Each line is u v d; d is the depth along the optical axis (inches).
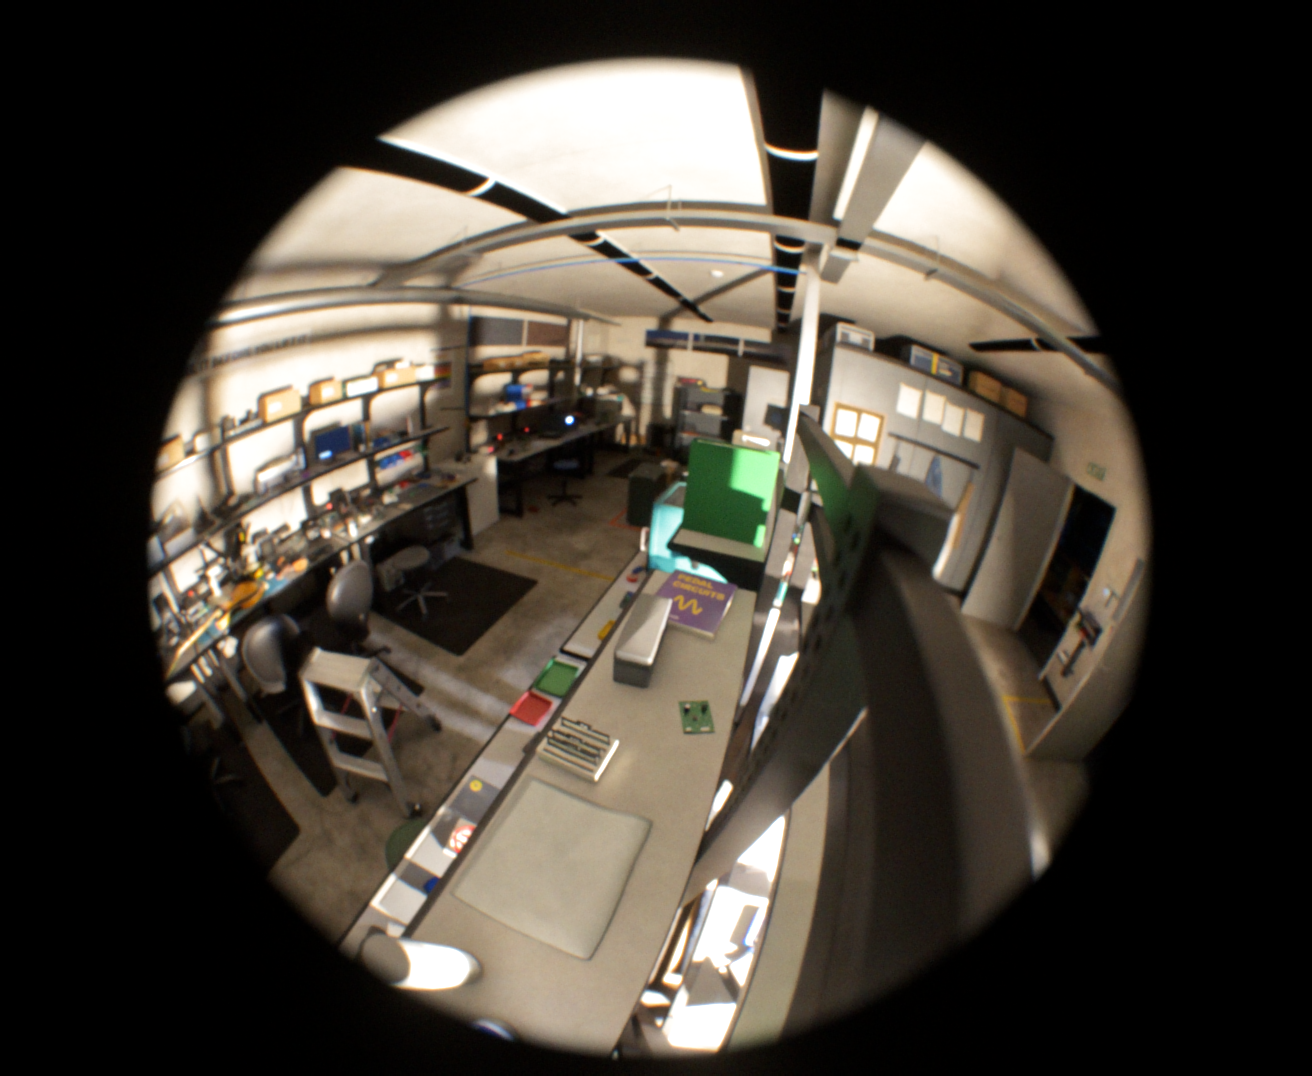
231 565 49.98
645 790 21.42
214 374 36.21
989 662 101.34
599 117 21.65
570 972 9.50
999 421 103.73
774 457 41.72
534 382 205.09
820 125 16.63
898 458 126.45
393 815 49.88
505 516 179.09
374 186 24.07
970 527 129.37
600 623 67.47
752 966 9.85
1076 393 56.54
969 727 2.77
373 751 61.79
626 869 15.93
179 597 36.15
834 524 11.75
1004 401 101.16
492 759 40.49
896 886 2.16
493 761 40.25
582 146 29.59
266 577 60.37
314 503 88.34
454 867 14.05
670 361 272.27
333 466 82.83
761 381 197.70
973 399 105.83
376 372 96.15
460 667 91.80
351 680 46.48
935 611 4.84
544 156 31.43
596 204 54.68
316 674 44.71
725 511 46.70
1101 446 56.48
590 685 29.35
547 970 9.37
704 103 17.73
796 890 14.03
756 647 44.87
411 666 88.24
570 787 21.02
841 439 136.76
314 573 91.45
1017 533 105.96
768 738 11.94
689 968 18.38
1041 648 105.18
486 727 76.67
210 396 37.75
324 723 44.85
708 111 19.45
